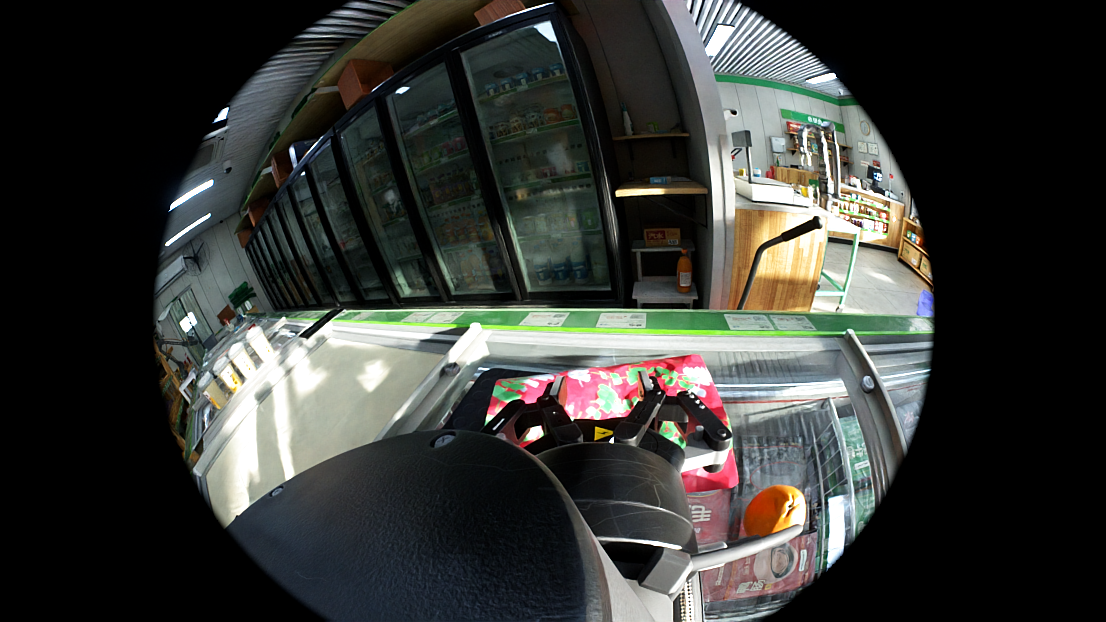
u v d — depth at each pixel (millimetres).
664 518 56
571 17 992
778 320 353
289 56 588
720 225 1080
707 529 285
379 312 754
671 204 1736
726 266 1178
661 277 1829
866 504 122
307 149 1704
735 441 428
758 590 133
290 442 349
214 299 2874
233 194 2265
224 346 1181
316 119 1450
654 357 381
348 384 491
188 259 2044
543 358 477
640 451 86
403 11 571
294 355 636
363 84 1243
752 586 144
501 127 1248
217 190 1656
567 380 304
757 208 981
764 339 324
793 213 903
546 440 135
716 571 197
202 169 885
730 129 3196
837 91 1229
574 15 974
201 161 758
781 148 2880
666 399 163
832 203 1963
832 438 243
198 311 3732
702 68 646
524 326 490
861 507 127
